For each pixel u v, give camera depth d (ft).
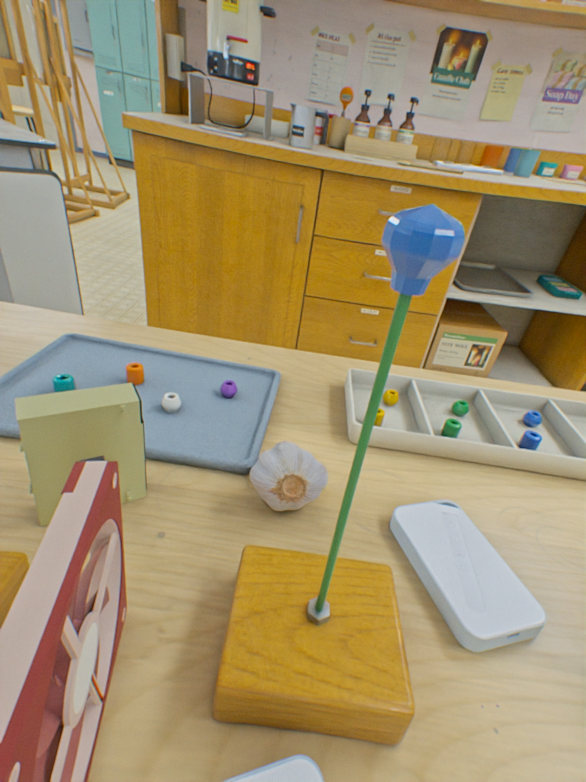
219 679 0.727
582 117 6.333
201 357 1.726
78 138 19.836
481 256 7.234
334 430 1.511
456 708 0.853
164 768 0.723
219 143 4.778
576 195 4.920
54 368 1.552
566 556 1.205
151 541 1.040
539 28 5.889
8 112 10.513
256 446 1.316
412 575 1.069
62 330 1.817
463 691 0.879
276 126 5.950
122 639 0.862
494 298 5.764
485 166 5.717
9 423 1.290
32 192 2.583
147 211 5.284
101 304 7.728
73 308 3.017
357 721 0.751
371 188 5.040
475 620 0.947
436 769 0.775
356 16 5.868
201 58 6.145
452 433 1.518
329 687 0.738
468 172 5.487
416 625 0.968
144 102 17.895
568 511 1.354
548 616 1.046
